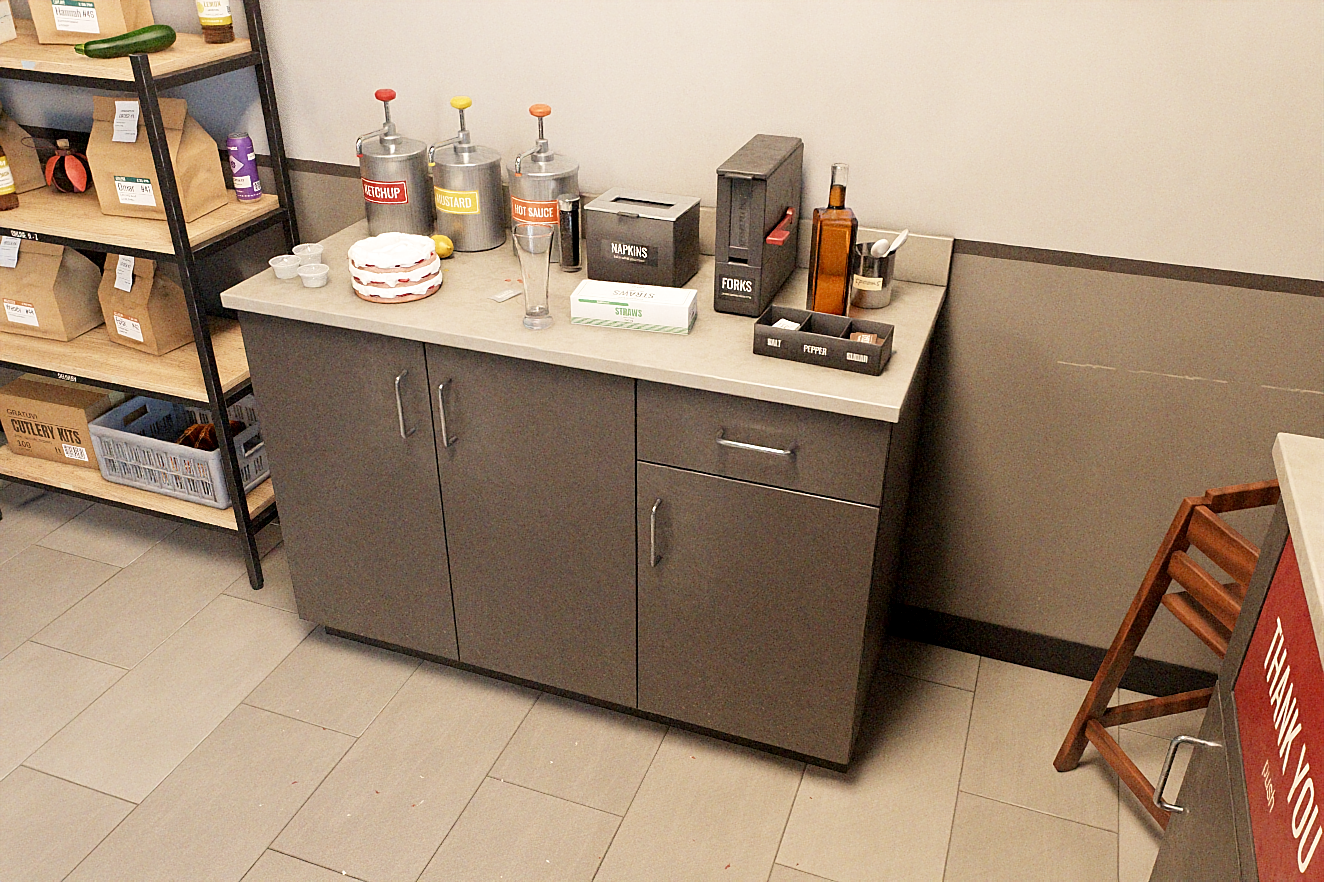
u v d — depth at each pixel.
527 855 2.090
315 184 2.626
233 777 2.255
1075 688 2.504
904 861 2.085
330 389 2.172
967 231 2.140
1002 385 2.263
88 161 2.451
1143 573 2.353
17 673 2.523
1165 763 1.498
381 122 2.482
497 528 2.193
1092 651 2.483
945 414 2.338
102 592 2.785
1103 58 1.918
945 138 2.072
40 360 2.671
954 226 2.144
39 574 2.848
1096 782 2.261
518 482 2.116
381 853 2.092
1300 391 2.066
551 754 2.314
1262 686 1.249
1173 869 1.511
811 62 2.092
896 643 2.634
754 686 2.152
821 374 1.837
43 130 2.844
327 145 2.562
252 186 2.580
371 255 2.066
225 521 2.714
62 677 2.513
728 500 1.963
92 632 2.649
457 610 2.347
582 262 2.290
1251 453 2.152
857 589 1.956
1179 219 1.997
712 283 2.193
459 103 2.227
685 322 1.960
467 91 2.371
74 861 2.076
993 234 2.125
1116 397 2.193
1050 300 2.147
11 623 2.677
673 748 2.332
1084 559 2.386
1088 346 2.164
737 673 2.152
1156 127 1.940
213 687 2.485
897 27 2.010
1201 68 1.874
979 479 2.383
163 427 3.022
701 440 1.922
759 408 1.850
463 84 2.367
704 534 2.018
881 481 1.835
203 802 2.198
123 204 2.483
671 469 1.974
